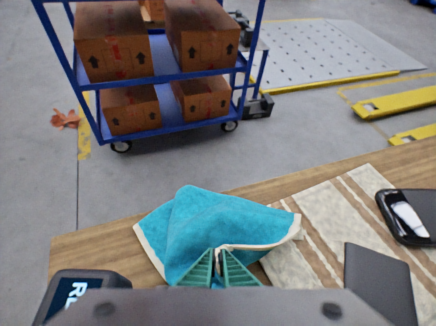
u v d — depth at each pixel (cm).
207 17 113.1
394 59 249.3
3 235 107.9
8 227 110.3
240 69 119.8
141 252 26.9
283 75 207.5
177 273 22.7
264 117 175.6
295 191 33.9
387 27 315.1
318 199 32.9
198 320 6.9
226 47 112.9
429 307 25.4
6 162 132.6
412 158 40.2
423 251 29.4
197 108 136.6
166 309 7.5
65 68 91.1
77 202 121.4
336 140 166.8
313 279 26.2
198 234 21.8
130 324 6.7
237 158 148.6
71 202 120.7
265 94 171.5
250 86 177.0
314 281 26.1
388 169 38.1
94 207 120.1
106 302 7.6
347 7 353.8
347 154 159.0
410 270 27.7
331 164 37.7
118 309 7.5
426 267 28.1
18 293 94.5
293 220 27.2
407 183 36.6
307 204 32.2
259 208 28.3
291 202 32.2
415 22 337.0
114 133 129.7
